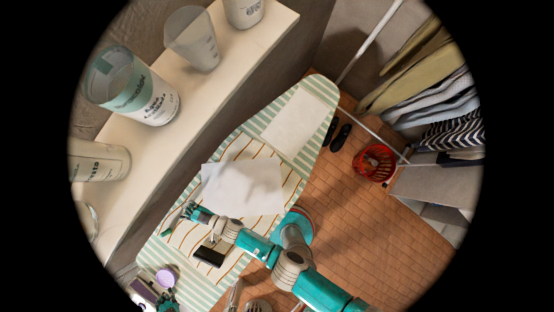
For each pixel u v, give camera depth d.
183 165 0.690
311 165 0.690
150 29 0.247
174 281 0.607
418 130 1.388
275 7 0.309
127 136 0.275
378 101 0.687
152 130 0.278
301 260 0.454
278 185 0.675
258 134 0.698
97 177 0.211
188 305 0.614
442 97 0.455
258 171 0.679
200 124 0.281
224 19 0.303
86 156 0.185
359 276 1.452
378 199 1.534
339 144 1.524
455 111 0.462
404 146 1.594
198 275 0.631
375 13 0.855
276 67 0.872
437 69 0.408
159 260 0.632
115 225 0.258
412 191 1.281
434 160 1.261
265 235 0.653
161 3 0.231
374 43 1.022
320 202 1.518
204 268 0.631
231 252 0.643
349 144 1.581
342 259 1.467
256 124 0.702
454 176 0.998
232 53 0.296
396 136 1.602
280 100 0.716
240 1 0.239
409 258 1.478
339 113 1.611
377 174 1.557
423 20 0.707
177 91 0.286
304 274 0.411
